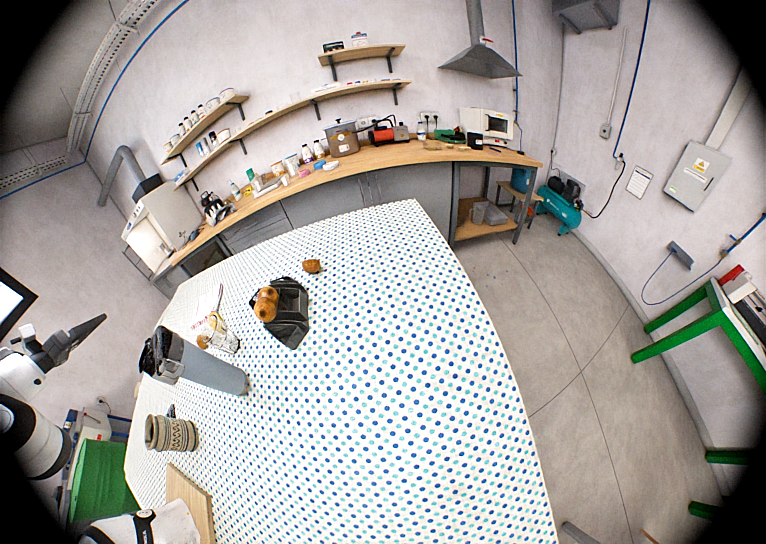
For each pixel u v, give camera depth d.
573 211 1.129
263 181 1.098
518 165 0.857
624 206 0.517
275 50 0.398
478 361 0.279
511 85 0.751
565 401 0.476
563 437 0.318
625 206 0.504
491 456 0.140
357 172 0.790
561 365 0.653
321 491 0.123
